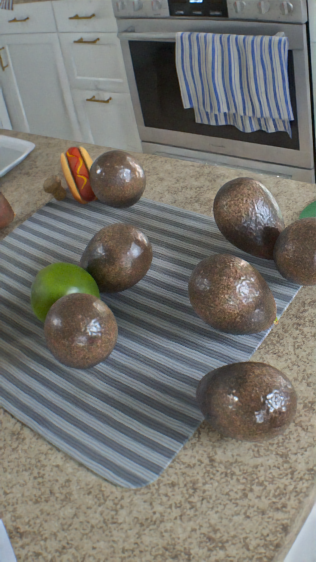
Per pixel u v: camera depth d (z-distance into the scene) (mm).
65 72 2324
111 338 476
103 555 350
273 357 524
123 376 508
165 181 795
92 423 461
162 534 369
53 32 2232
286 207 723
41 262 657
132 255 562
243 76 1840
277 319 562
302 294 592
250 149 2083
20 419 461
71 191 743
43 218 736
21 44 2361
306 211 706
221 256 508
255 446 442
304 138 1955
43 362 523
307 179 2048
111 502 394
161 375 508
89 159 803
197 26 1877
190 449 442
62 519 376
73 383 501
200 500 398
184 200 753
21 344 544
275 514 384
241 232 599
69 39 2206
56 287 519
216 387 422
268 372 423
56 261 658
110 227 575
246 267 505
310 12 1717
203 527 376
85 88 2324
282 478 413
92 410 473
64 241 690
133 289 610
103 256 558
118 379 505
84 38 2169
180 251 660
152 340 546
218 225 614
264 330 539
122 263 558
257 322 506
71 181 752
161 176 807
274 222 610
